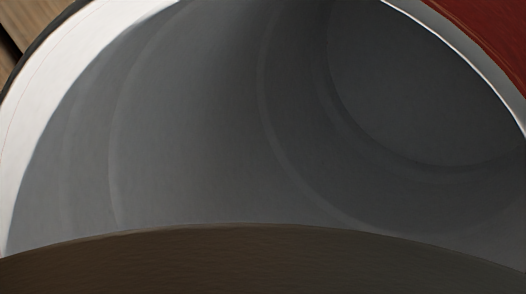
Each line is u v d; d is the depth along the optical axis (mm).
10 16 400
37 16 402
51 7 401
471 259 65
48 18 403
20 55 418
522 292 62
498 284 62
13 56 410
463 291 60
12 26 402
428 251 64
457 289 60
